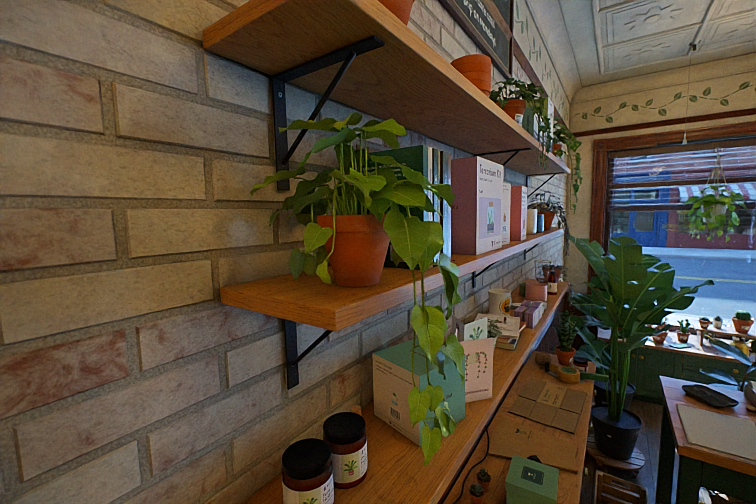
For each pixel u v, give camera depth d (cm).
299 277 53.5
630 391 277.7
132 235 38.7
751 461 123.4
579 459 127.1
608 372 263.9
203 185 45.1
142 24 38.8
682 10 213.3
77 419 35.4
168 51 40.9
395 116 75.9
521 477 104.6
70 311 34.5
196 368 45.5
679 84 310.9
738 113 290.1
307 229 39.1
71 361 34.8
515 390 177.4
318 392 64.9
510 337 107.2
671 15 217.7
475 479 118.7
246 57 46.4
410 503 51.0
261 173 52.4
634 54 272.1
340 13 36.7
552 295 175.0
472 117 78.0
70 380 34.8
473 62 86.5
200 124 44.3
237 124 48.6
